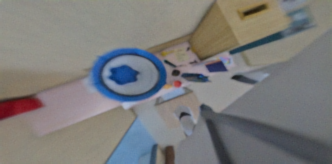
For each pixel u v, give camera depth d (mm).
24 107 359
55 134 466
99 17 155
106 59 117
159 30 271
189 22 291
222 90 1418
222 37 257
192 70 468
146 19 203
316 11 674
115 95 119
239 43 224
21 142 368
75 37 179
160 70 125
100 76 117
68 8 124
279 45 970
